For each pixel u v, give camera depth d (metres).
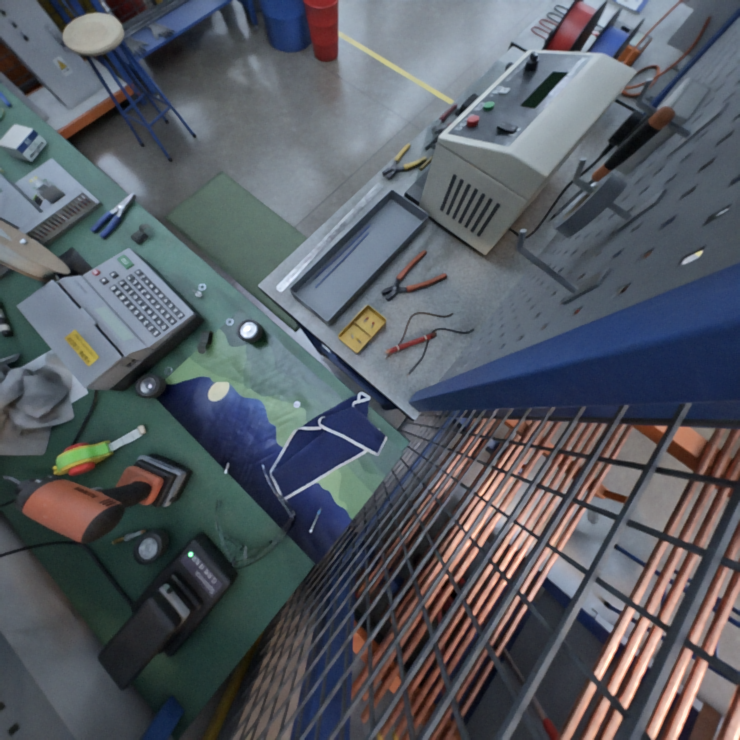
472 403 0.313
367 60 2.081
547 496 0.797
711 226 0.142
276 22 1.938
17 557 0.543
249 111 1.940
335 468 0.592
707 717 0.510
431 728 0.197
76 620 0.531
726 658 1.182
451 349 0.686
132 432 0.605
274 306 1.564
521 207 0.565
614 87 0.545
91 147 1.845
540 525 0.778
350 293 0.717
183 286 0.700
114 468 0.591
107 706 0.471
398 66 2.068
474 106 0.589
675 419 0.206
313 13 1.814
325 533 0.563
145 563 0.509
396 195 0.766
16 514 0.567
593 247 0.298
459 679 0.205
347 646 0.368
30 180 0.703
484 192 0.596
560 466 0.828
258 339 0.640
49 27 1.522
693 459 0.421
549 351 0.176
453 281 0.733
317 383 0.640
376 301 0.717
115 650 0.411
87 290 0.613
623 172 0.428
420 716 0.671
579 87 0.544
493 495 0.328
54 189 0.724
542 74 0.584
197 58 2.068
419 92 2.003
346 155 1.850
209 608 0.494
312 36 1.953
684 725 0.542
